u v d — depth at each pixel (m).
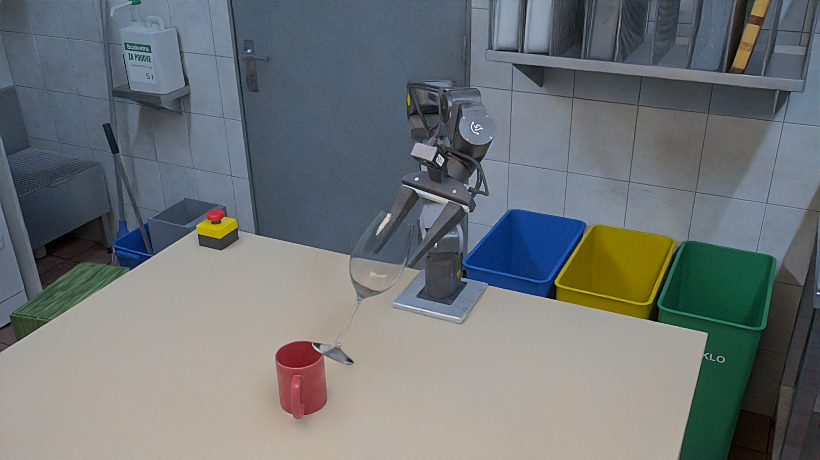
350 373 1.409
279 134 3.054
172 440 1.259
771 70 1.981
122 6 2.929
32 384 1.398
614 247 2.581
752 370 2.568
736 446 2.488
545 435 1.253
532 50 2.109
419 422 1.287
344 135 2.916
